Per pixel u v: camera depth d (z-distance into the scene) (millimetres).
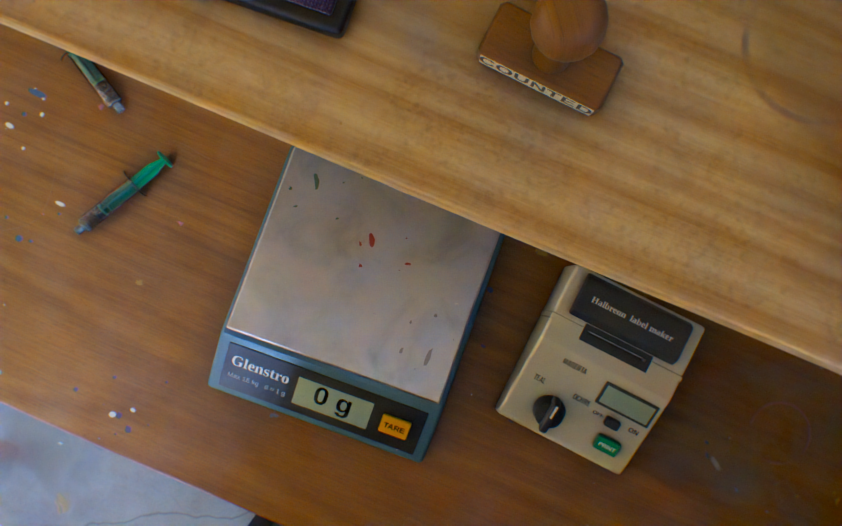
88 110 898
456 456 877
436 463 877
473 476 876
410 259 819
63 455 1767
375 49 333
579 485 875
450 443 878
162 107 898
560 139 331
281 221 821
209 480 876
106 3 334
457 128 331
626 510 874
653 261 328
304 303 817
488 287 887
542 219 329
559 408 804
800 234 329
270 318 816
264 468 877
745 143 331
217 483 876
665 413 879
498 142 331
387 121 332
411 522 874
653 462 877
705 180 330
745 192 330
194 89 332
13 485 1764
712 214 329
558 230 329
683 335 803
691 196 330
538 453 877
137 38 334
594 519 873
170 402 881
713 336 884
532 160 331
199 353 884
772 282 328
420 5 334
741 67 333
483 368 882
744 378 881
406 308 816
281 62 333
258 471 877
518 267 888
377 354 814
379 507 874
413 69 333
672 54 333
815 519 873
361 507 874
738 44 333
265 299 817
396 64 333
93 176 894
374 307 816
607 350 811
